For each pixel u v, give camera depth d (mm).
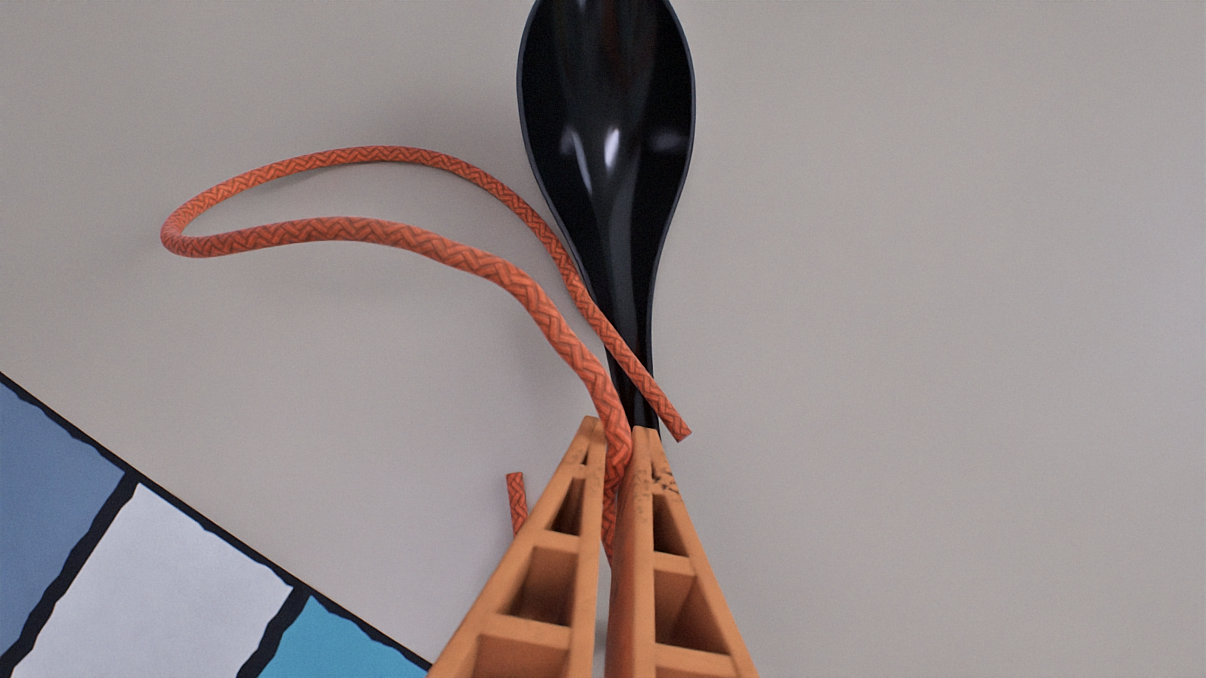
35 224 207
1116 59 241
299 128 218
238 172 214
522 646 92
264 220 211
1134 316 219
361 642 186
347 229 132
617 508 134
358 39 226
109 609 184
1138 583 201
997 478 205
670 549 117
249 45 223
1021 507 204
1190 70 242
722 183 221
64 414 195
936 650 194
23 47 219
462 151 219
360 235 132
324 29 226
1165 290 222
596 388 127
